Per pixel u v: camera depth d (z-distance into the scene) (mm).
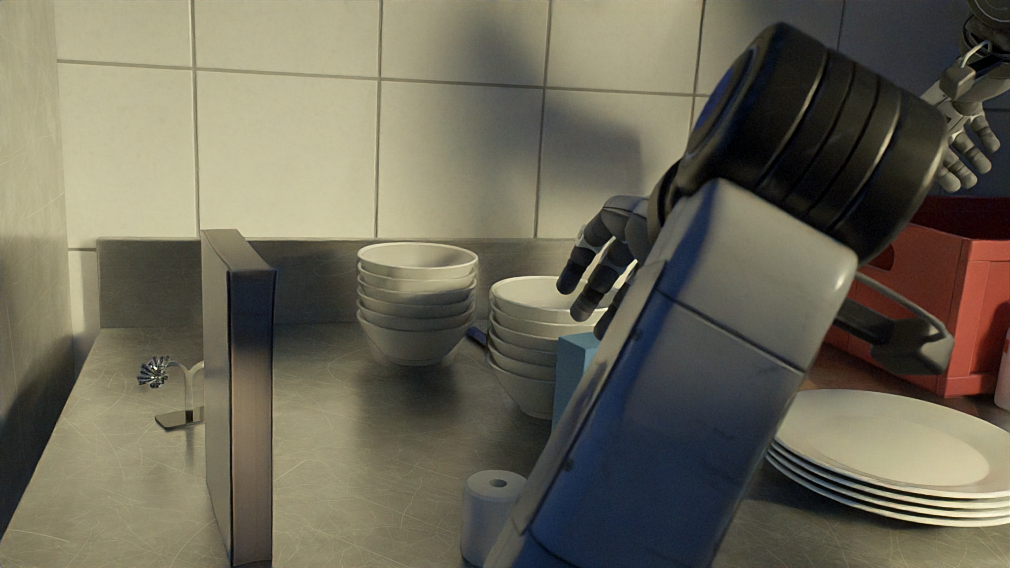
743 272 303
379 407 840
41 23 885
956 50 1260
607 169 1161
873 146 304
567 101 1124
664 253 323
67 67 965
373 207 1090
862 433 775
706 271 302
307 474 701
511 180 1129
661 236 345
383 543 610
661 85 1153
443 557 597
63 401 970
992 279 929
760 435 301
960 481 694
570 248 1149
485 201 1127
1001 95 1298
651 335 301
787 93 302
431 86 1074
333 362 953
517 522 316
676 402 299
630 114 1151
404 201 1099
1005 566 632
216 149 1025
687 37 1147
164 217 1028
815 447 740
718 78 1172
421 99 1075
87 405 806
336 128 1056
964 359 933
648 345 300
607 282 548
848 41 1211
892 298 356
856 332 375
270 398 557
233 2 994
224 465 580
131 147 1001
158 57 986
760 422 301
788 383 303
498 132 1110
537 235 1156
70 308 1015
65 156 985
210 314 610
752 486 727
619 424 297
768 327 302
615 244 529
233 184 1039
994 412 927
